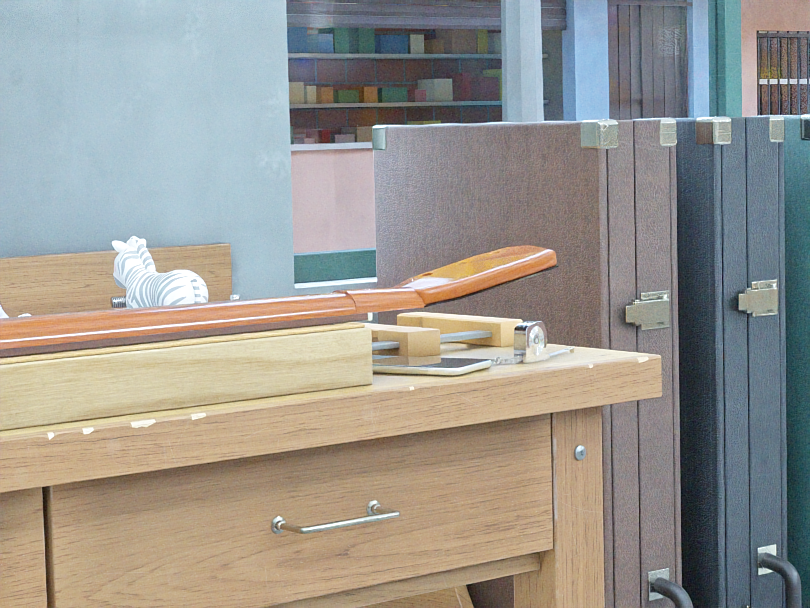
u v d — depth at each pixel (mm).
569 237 2187
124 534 1541
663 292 2208
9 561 1481
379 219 2442
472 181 2304
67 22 2224
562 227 2194
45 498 1507
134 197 2289
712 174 2256
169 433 1508
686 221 2292
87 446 1465
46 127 2215
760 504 2328
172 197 2320
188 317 1576
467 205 2314
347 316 1672
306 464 1644
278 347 1605
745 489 2311
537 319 2236
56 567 1506
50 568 1509
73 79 2233
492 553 1774
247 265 2389
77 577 1517
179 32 2314
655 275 2202
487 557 1771
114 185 2272
